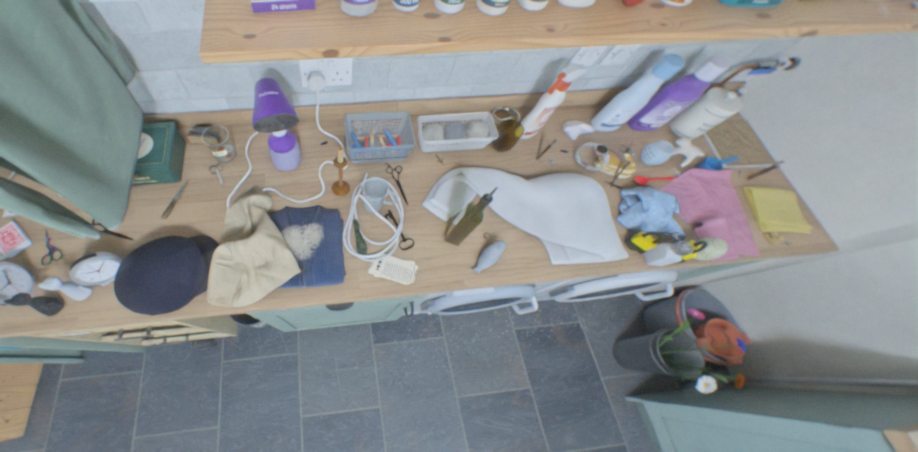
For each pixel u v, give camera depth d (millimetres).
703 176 1016
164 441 1468
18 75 481
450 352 1662
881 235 941
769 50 999
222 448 1465
